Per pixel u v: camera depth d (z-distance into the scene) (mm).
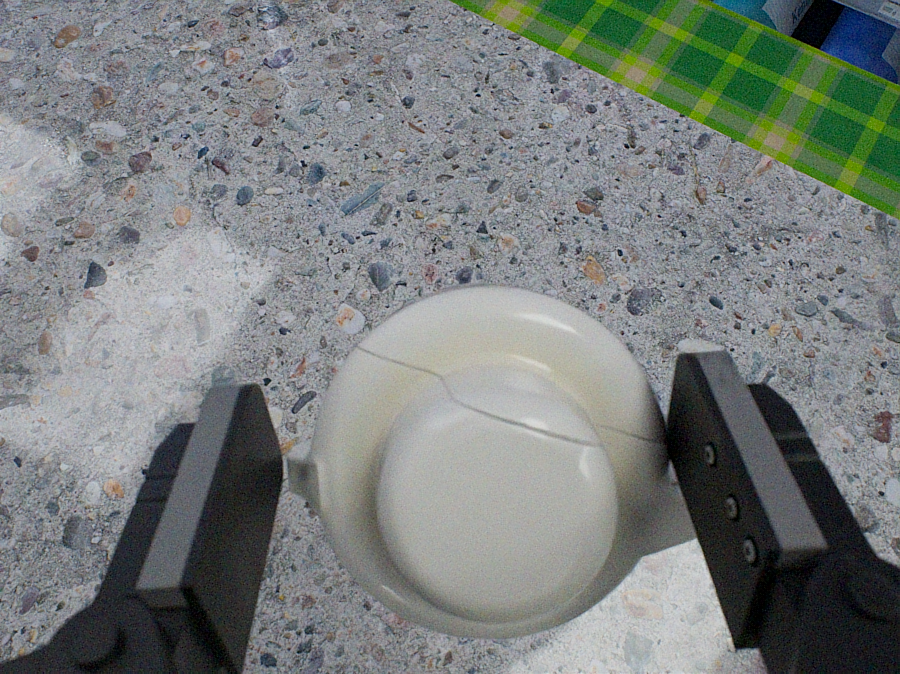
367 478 115
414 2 619
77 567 423
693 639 414
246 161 546
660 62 597
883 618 71
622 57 599
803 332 497
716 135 566
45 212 524
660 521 116
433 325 113
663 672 407
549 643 412
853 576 76
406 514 96
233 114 564
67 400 465
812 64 600
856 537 85
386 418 114
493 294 114
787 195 544
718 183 547
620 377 114
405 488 96
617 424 114
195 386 471
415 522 96
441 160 550
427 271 510
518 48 599
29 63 581
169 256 511
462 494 96
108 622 77
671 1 627
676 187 545
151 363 477
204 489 94
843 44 974
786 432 99
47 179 536
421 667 405
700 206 538
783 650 82
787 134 569
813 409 474
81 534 431
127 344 482
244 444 104
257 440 110
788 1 1001
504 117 569
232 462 99
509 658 408
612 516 98
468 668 406
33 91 570
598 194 541
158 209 527
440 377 113
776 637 84
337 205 532
